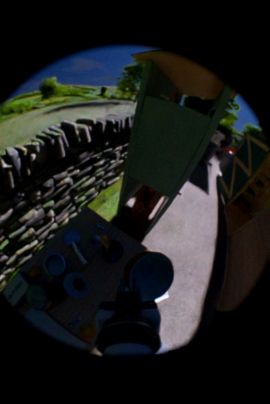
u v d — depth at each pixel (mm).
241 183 1761
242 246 1118
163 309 889
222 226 1792
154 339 58
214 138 3285
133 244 630
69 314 331
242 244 1139
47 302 244
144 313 97
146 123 650
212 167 3655
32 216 921
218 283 1075
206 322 705
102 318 89
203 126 466
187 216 1825
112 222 1553
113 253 573
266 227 777
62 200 1222
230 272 1062
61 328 259
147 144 750
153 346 54
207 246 1479
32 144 655
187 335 622
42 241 1140
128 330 61
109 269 520
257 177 1826
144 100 547
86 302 390
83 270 492
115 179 2059
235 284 830
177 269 1226
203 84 540
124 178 1079
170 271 246
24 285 317
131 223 1591
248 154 1555
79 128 964
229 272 1081
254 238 940
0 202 586
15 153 568
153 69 406
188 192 2264
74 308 357
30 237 952
